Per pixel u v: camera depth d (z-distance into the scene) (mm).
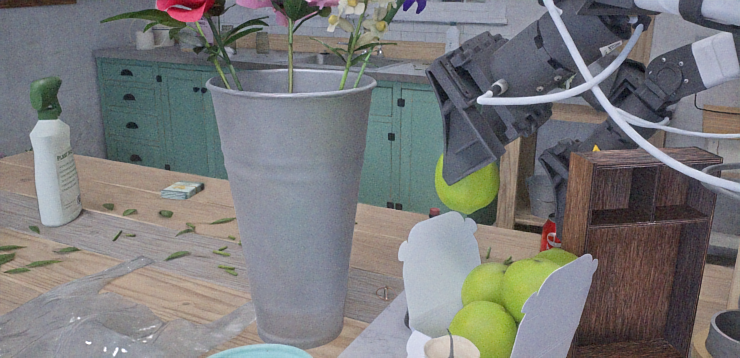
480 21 3502
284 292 771
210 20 626
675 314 802
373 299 932
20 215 1245
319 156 705
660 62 766
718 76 727
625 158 705
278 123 681
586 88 483
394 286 972
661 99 768
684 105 3204
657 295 806
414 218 1253
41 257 1059
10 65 3587
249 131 693
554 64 530
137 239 1138
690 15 388
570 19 500
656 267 792
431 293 704
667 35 3152
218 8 641
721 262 3245
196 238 1145
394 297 925
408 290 679
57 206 1178
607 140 830
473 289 697
